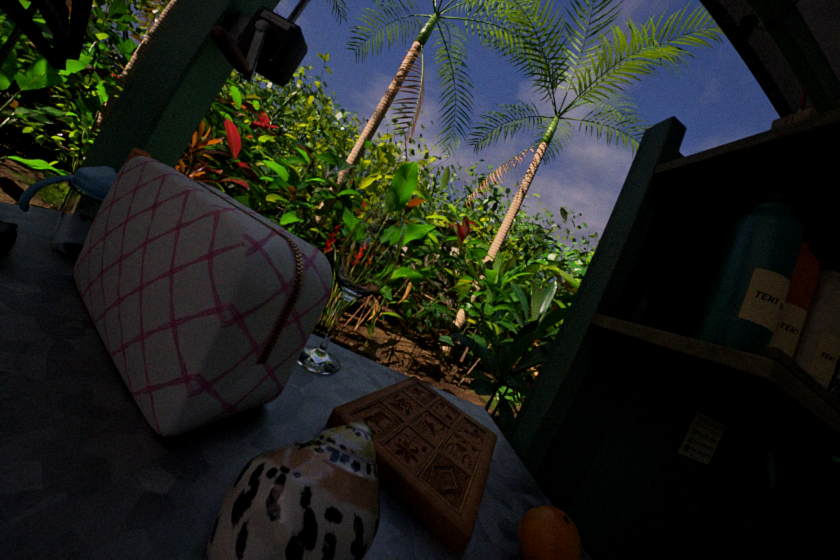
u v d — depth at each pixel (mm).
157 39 368
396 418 268
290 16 423
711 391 445
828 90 758
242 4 406
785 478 650
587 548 497
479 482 226
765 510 614
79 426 115
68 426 111
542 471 462
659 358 391
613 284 421
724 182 364
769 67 870
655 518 534
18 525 74
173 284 142
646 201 429
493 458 311
